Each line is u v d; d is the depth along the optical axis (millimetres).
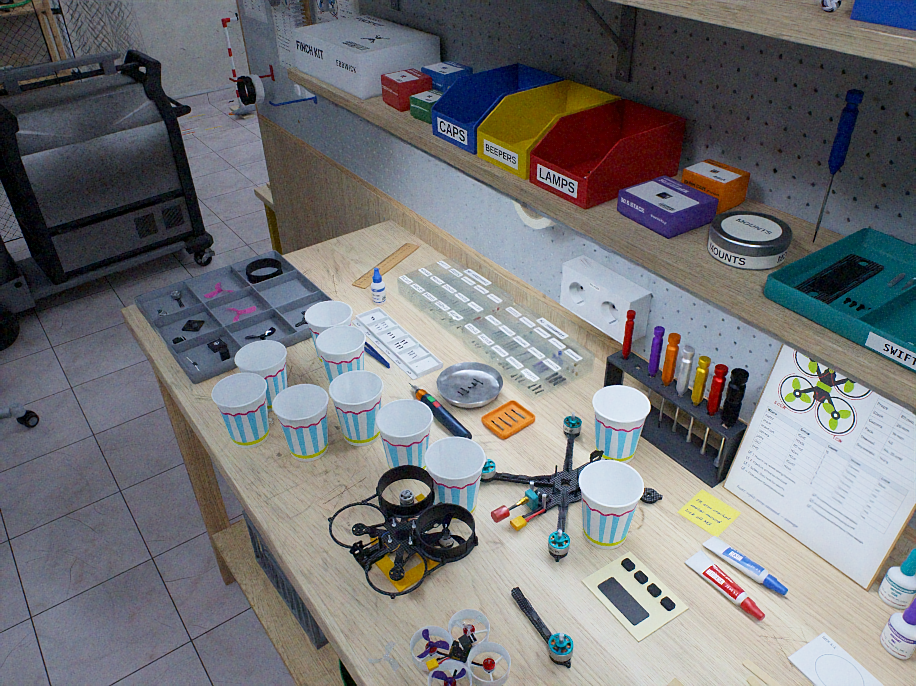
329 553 973
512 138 1072
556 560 942
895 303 700
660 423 1149
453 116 1132
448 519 928
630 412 1099
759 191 913
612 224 876
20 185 2734
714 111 924
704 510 1013
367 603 910
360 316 1409
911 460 839
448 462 1027
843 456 900
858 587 909
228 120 4897
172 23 4835
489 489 1055
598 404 1087
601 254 1191
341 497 1051
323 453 1118
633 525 996
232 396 1145
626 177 925
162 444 2408
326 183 1984
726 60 886
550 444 1125
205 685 1741
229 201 3886
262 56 2033
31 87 2746
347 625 886
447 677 795
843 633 860
